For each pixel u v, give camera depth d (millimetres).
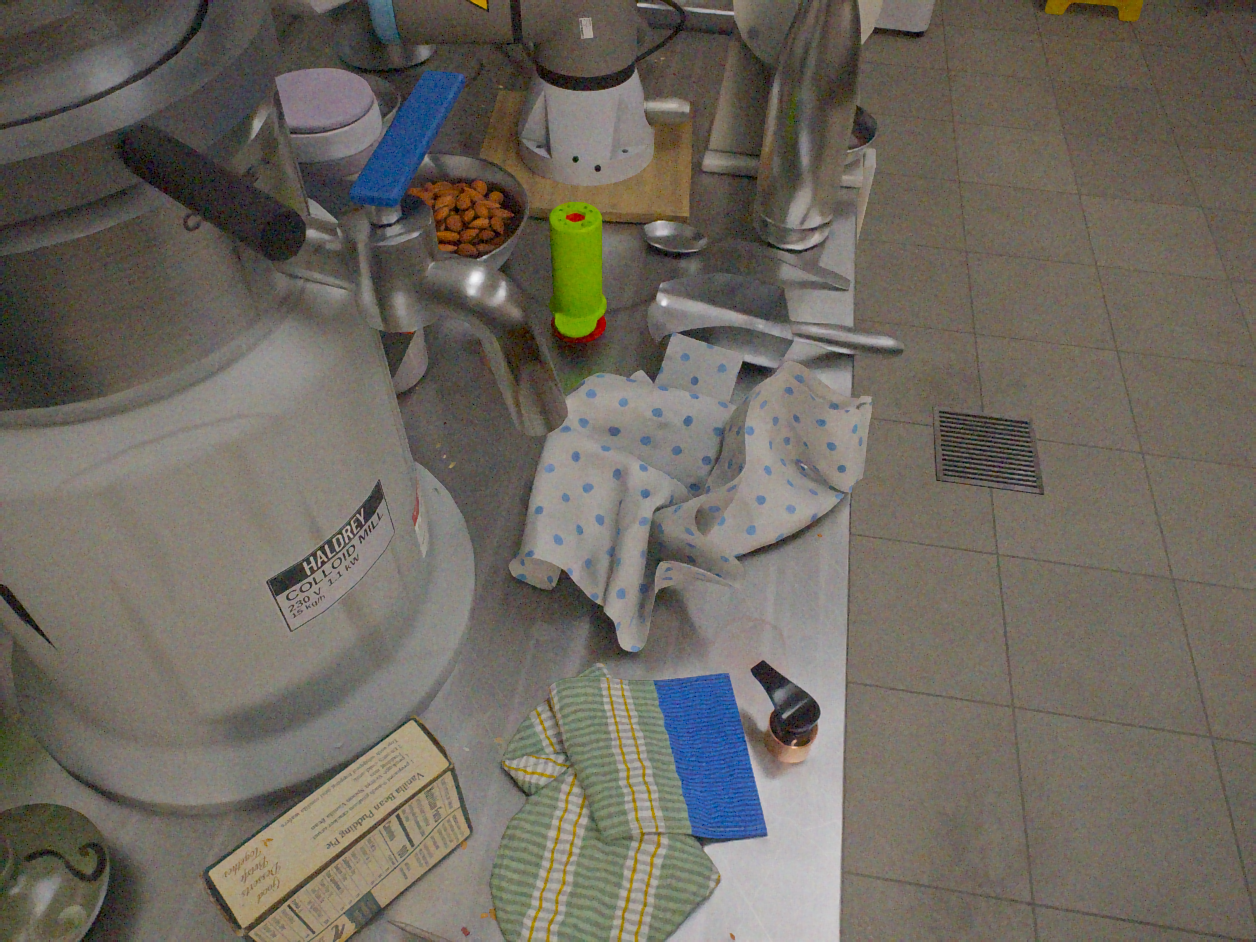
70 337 325
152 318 337
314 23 1105
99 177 292
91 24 284
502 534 637
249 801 507
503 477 669
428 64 1048
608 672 565
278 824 421
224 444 371
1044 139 2654
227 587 419
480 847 504
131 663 439
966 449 1888
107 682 454
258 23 334
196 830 507
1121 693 1554
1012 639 1615
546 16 782
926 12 2957
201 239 335
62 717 520
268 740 509
